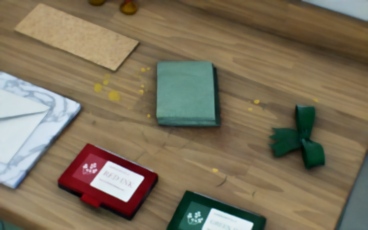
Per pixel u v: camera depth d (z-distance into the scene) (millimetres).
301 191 1024
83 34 1214
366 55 1175
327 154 1067
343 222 1514
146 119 1104
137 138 1079
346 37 1169
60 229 976
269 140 1082
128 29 1232
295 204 1009
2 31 1221
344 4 1155
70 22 1232
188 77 1129
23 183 1023
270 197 1016
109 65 1169
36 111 1086
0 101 1096
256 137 1085
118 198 989
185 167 1046
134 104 1123
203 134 1087
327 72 1176
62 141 1073
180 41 1216
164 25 1240
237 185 1028
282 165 1053
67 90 1139
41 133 1066
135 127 1093
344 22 1152
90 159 1031
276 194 1020
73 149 1063
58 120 1083
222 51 1202
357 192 1434
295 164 1054
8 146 1046
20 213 991
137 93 1138
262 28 1233
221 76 1165
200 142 1077
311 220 993
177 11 1264
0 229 1121
